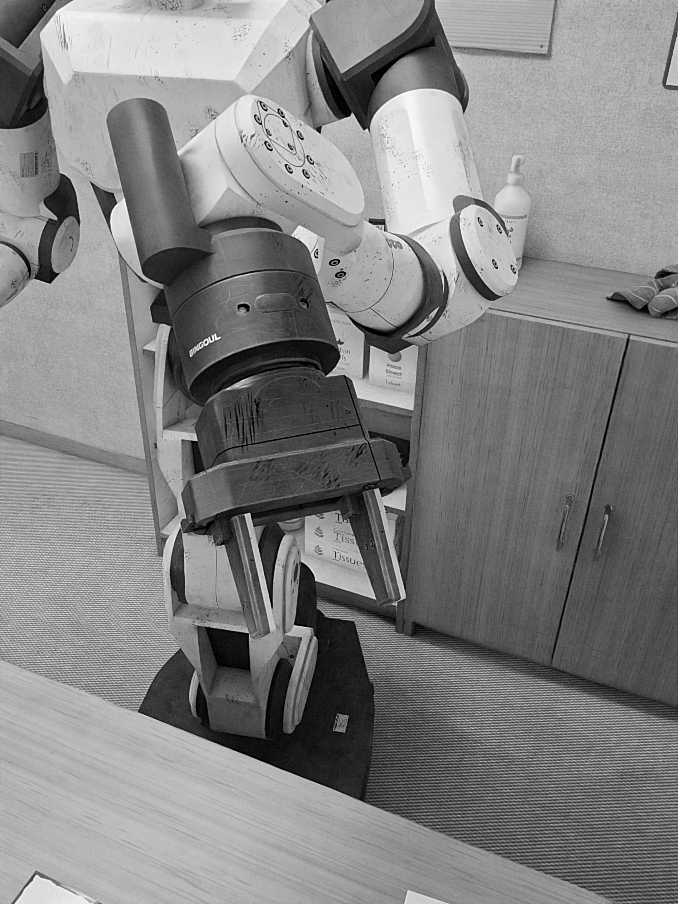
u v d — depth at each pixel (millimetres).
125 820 732
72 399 2496
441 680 1891
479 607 1837
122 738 803
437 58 766
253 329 425
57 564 2193
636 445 1488
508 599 1792
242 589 419
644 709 1834
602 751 1741
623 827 1598
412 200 718
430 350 1556
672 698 1751
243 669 1419
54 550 2239
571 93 1531
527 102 1568
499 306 1491
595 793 1658
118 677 1880
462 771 1694
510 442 1589
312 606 1661
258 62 762
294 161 465
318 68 806
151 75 770
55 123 849
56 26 787
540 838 1575
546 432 1547
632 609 1675
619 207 1599
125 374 2354
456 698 1849
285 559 1214
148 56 771
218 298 432
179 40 768
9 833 719
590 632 1748
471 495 1689
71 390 2477
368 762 1574
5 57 830
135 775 769
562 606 1742
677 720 1811
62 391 2495
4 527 2316
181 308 447
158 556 2228
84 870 693
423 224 703
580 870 1525
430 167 718
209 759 785
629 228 1611
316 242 547
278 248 446
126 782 763
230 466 410
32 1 871
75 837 718
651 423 1455
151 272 439
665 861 1542
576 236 1659
